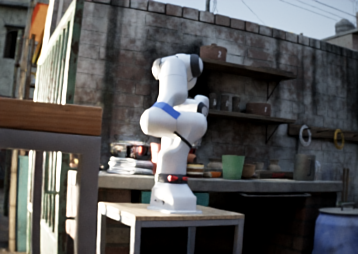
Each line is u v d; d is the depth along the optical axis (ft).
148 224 4.757
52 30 8.205
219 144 9.546
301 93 10.555
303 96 10.576
